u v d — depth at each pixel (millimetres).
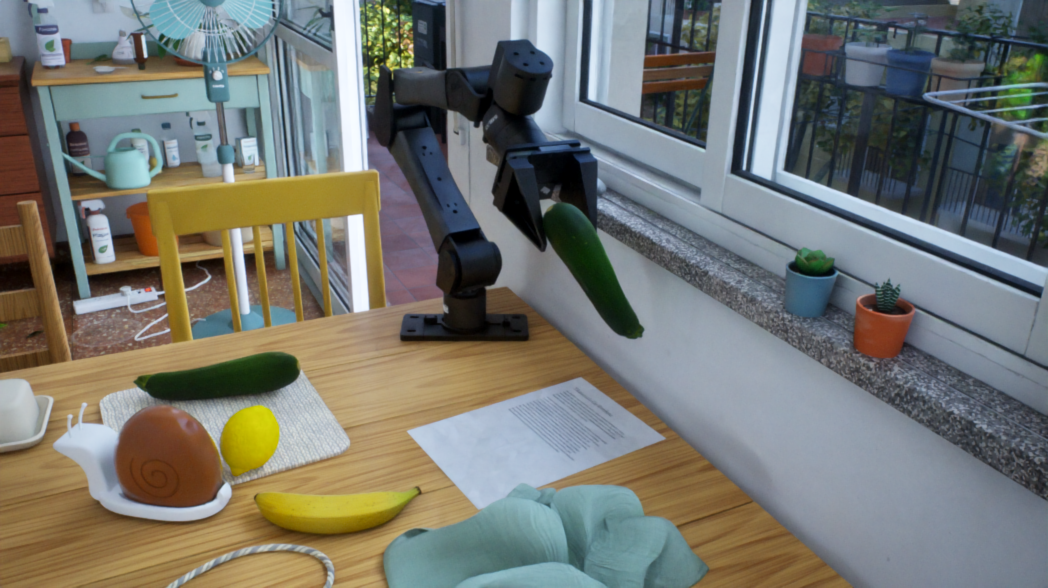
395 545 826
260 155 3655
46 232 3005
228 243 1549
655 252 1003
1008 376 682
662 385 1096
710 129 983
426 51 5518
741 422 959
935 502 732
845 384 806
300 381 1131
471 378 1157
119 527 864
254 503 904
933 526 738
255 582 797
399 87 1246
